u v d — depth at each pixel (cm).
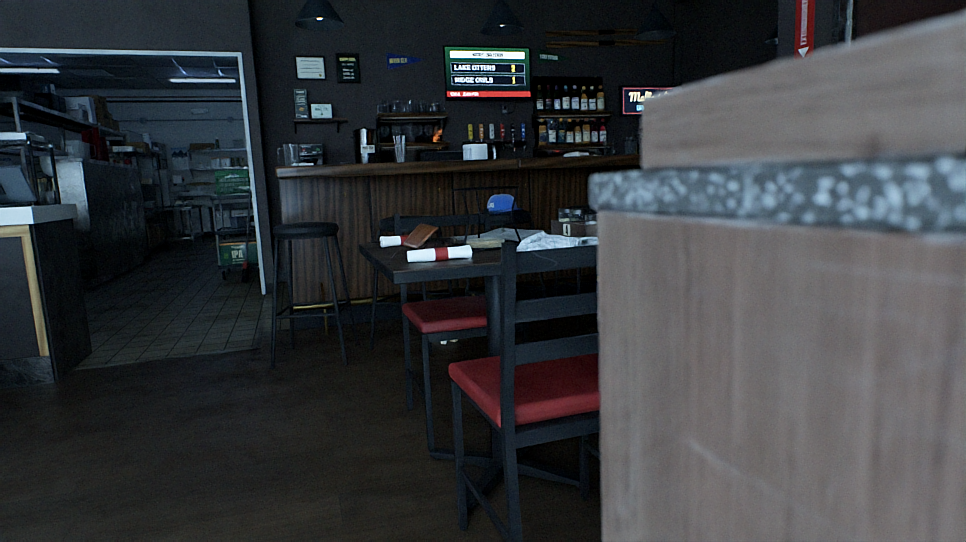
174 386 300.9
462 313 219.0
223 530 171.0
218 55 517.7
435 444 221.0
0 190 324.2
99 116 885.8
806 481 22.7
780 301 23.2
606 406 37.6
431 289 435.3
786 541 24.0
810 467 22.5
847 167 19.9
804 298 22.1
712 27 676.5
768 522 24.9
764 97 23.0
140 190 865.6
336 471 203.4
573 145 681.8
